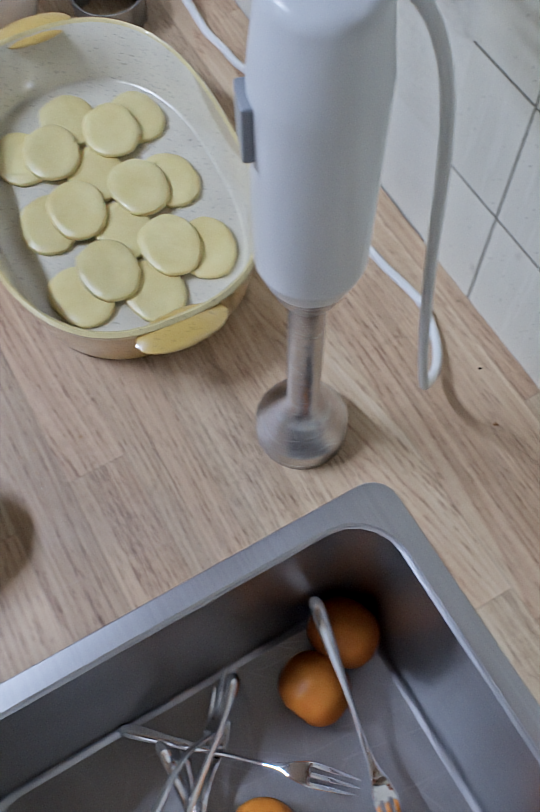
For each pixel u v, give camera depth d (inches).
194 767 27.94
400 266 27.22
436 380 25.48
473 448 24.54
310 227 14.70
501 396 25.23
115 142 28.56
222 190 28.17
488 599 22.70
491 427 24.81
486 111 21.32
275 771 27.87
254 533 23.51
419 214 27.20
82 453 24.57
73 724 25.22
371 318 26.41
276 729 28.41
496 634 22.31
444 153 15.03
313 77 11.92
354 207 14.51
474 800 27.35
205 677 28.93
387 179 28.06
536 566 23.06
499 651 22.06
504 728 22.14
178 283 26.40
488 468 24.27
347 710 28.64
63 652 22.13
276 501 23.90
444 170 15.41
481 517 23.66
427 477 24.17
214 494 24.00
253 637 28.09
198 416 25.04
